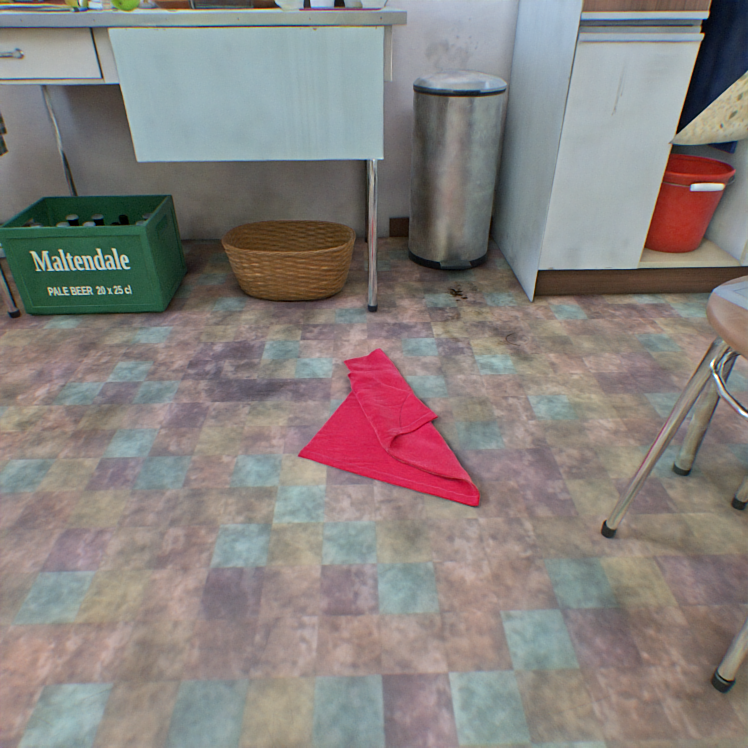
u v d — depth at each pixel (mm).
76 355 1457
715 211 1763
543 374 1375
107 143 1956
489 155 1727
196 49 1212
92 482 1075
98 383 1351
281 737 704
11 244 1521
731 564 914
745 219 1627
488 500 1033
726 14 1512
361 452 1136
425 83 1643
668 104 1400
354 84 1258
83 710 732
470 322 1595
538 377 1364
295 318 1619
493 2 1762
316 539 960
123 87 1248
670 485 1062
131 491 1055
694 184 1553
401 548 944
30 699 743
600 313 1636
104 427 1213
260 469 1103
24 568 914
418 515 1004
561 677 764
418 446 1143
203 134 1306
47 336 1540
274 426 1213
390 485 1065
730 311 675
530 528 978
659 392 1310
